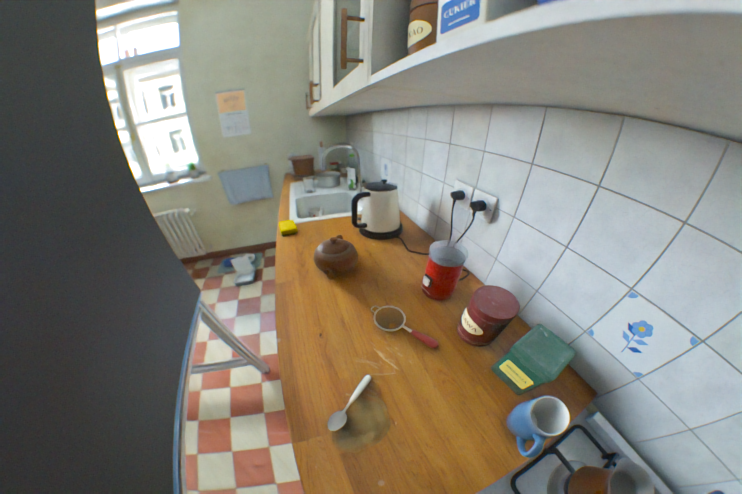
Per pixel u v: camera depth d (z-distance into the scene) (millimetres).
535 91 228
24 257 97
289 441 702
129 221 341
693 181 140
